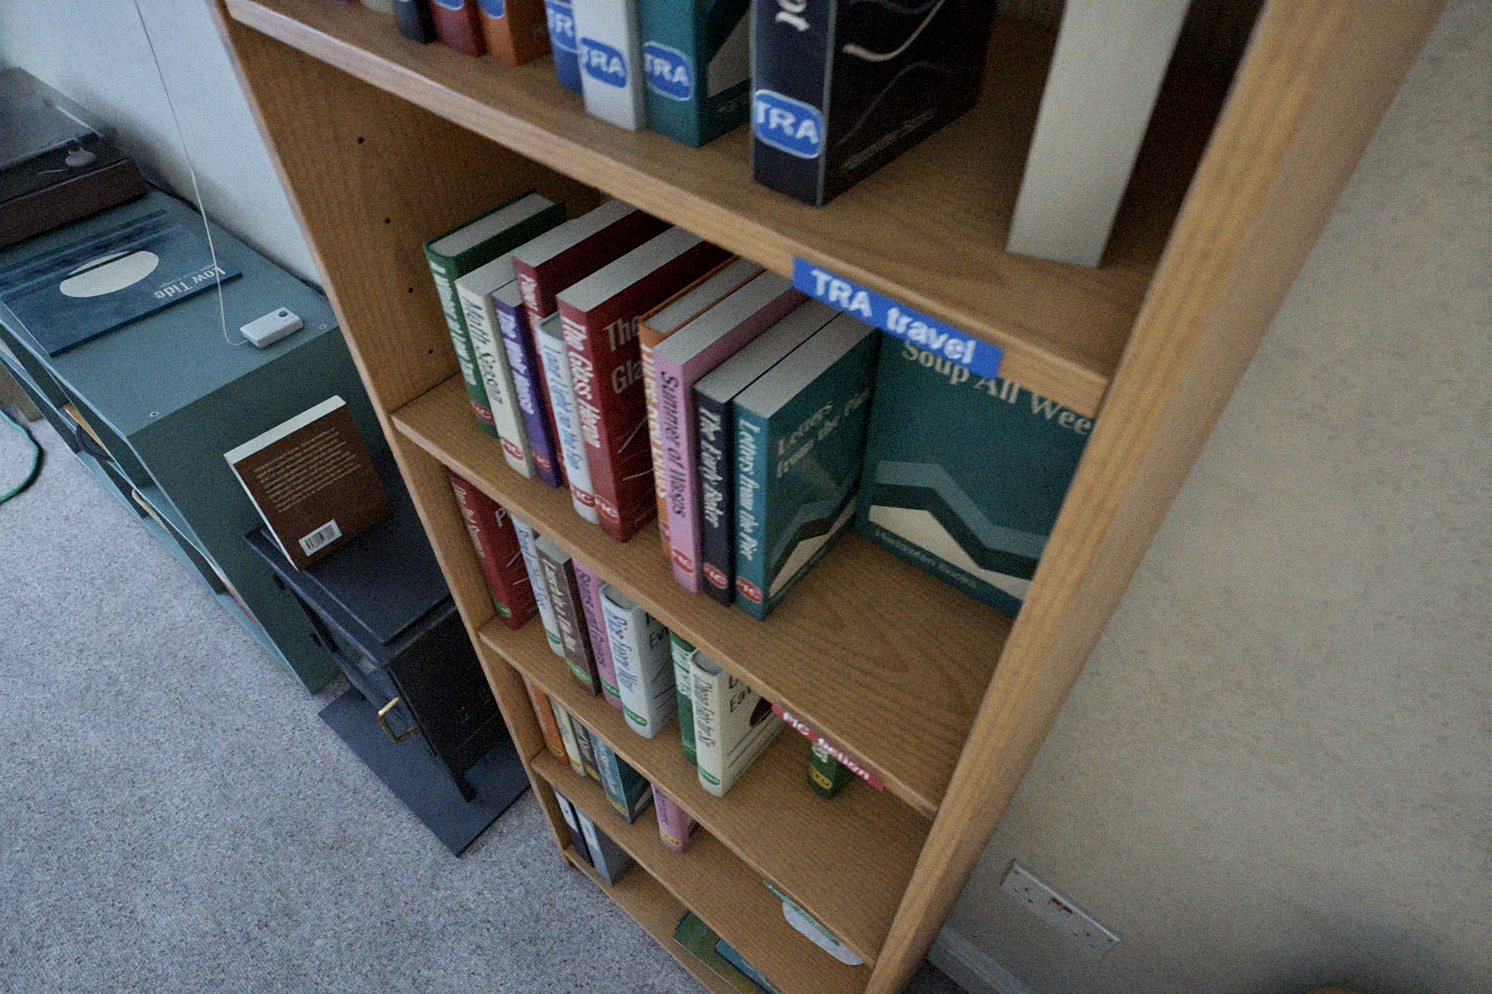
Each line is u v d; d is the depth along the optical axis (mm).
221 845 1607
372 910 1535
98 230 1637
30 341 1412
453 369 804
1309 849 776
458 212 727
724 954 1362
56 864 1580
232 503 1455
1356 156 403
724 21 363
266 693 1819
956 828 524
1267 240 271
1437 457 518
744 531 566
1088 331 302
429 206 703
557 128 399
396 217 684
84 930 1506
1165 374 264
